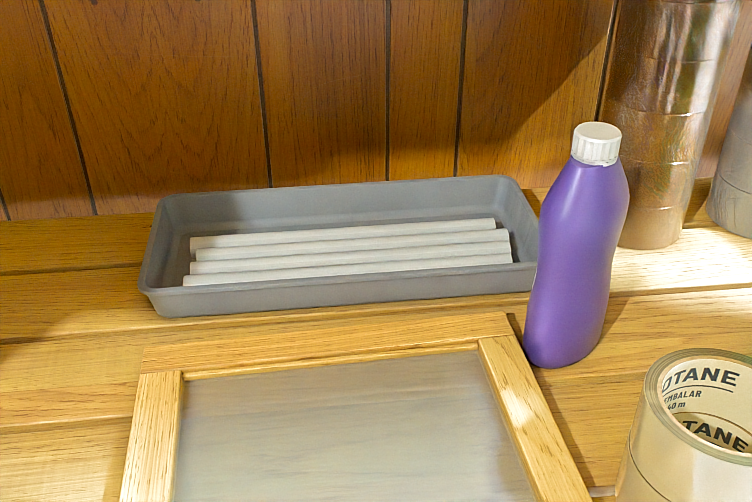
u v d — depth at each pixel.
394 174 0.866
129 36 0.746
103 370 0.605
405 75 0.800
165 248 0.722
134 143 0.809
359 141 0.837
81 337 0.648
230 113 0.802
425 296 0.671
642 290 0.690
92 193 0.840
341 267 0.681
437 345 0.606
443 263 0.687
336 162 0.849
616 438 0.542
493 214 0.794
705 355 0.474
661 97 0.654
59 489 0.509
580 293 0.563
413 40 0.780
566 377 0.595
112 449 0.537
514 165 0.877
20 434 0.550
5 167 0.808
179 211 0.765
